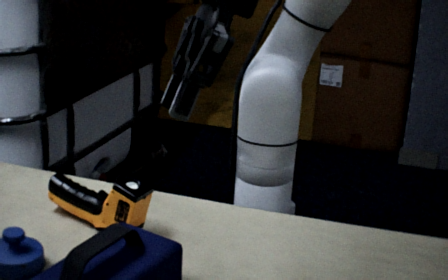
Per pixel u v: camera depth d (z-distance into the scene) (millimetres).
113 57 2539
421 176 3241
